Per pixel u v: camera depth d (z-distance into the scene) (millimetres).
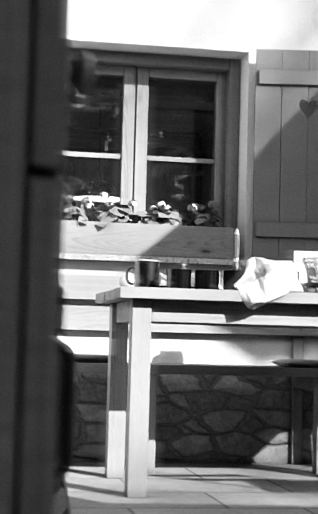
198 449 5256
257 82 5337
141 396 4065
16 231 677
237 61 5578
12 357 671
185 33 5379
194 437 5256
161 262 5220
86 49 5456
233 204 5528
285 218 5291
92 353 5208
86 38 5298
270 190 5301
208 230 5275
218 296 4082
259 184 5303
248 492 4269
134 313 4080
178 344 5278
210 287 4135
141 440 4055
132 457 4046
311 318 4210
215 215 5339
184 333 5286
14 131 680
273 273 4110
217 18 5410
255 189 5301
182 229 5255
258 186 5302
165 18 5368
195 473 4837
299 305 4206
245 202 5381
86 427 5176
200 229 5269
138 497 4042
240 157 5514
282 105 5328
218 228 5284
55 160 687
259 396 5320
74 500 3935
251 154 5395
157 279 4234
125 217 5246
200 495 4150
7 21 684
